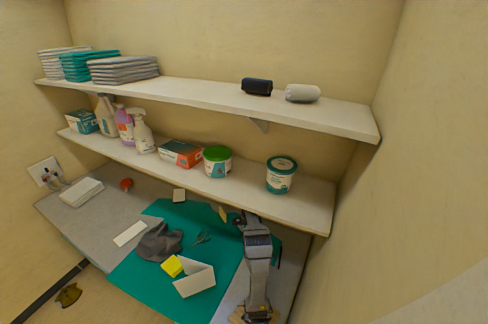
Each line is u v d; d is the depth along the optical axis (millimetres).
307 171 845
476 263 91
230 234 1026
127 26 792
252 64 687
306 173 853
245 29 625
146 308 1313
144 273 794
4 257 906
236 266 871
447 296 101
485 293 76
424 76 246
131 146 974
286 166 681
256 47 647
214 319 667
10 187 908
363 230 324
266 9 565
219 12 622
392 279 176
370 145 477
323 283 444
